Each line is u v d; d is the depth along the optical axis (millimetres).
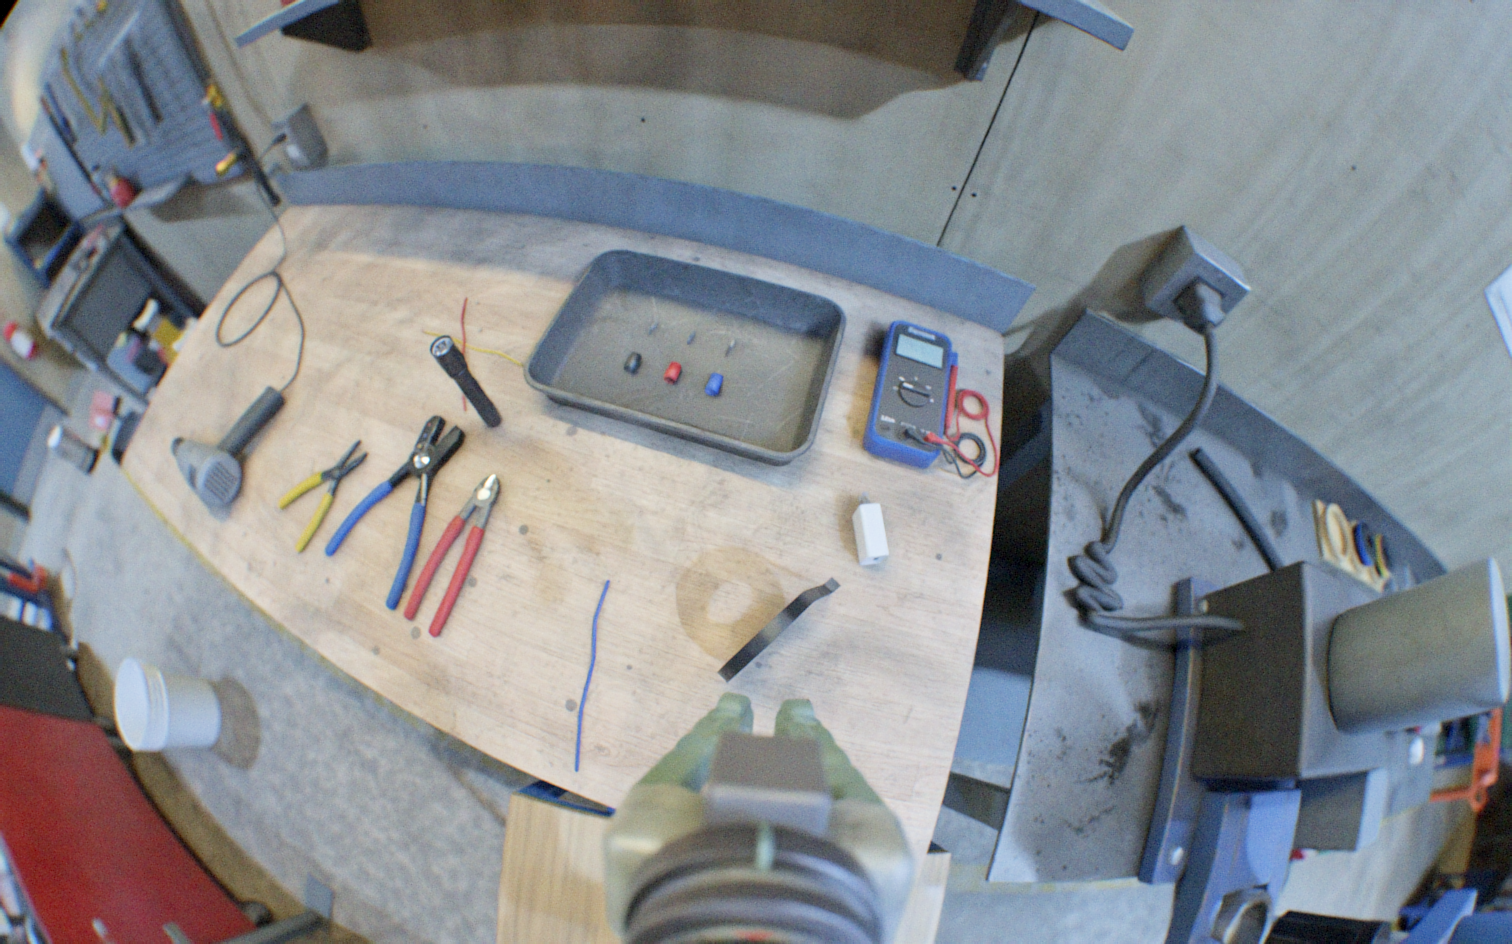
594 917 420
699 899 83
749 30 387
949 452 515
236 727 965
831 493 533
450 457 504
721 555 497
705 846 99
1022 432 779
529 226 659
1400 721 185
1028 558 1408
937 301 641
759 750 130
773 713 442
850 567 504
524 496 499
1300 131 231
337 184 627
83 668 747
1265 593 386
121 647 891
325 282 597
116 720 751
